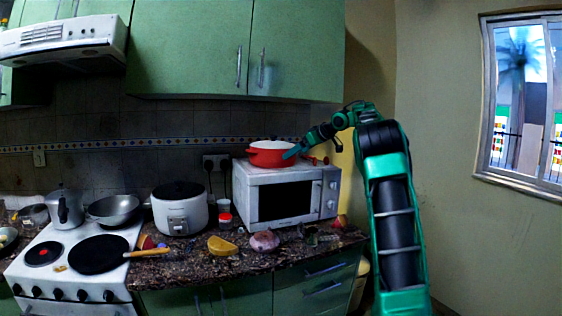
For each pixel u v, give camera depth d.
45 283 0.357
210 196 0.942
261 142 1.011
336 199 1.052
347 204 1.666
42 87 0.606
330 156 1.504
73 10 0.465
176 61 0.710
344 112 0.737
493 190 0.995
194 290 0.630
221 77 0.798
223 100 1.120
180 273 0.601
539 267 0.645
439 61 1.288
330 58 0.991
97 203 0.807
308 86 0.968
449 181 1.294
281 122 1.290
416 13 1.378
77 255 0.512
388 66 1.613
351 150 1.580
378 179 0.364
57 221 0.605
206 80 0.775
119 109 0.885
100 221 0.689
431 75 1.368
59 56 0.446
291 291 0.817
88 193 0.862
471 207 1.131
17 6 0.308
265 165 0.961
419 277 0.306
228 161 1.164
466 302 1.047
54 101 0.698
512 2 0.698
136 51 0.633
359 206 1.733
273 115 1.260
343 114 0.733
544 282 0.589
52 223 0.644
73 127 0.778
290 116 1.308
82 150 0.820
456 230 1.220
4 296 0.258
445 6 1.138
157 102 0.970
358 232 0.946
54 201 0.591
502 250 0.893
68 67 0.575
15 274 0.294
